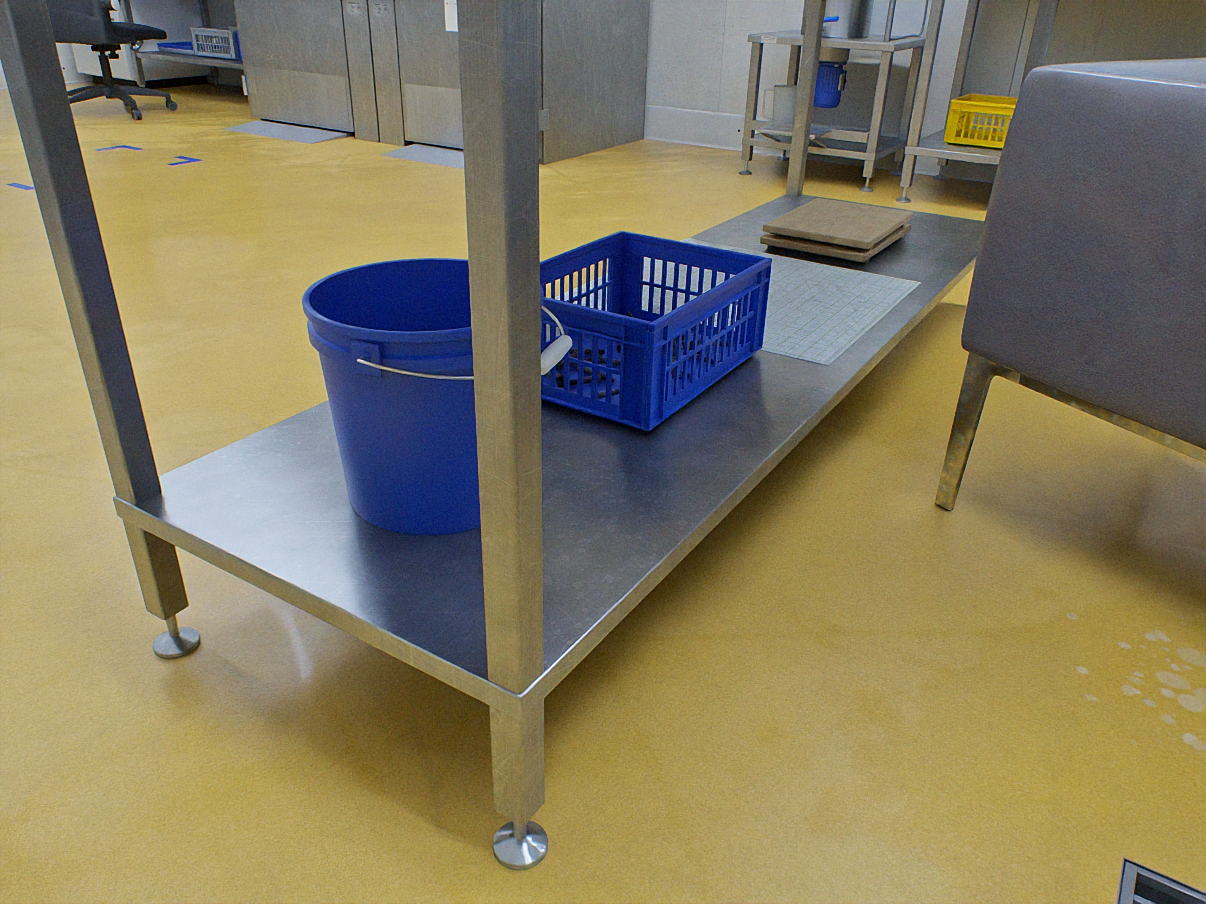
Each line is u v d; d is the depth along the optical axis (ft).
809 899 3.070
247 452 4.091
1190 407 3.910
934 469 5.746
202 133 15.827
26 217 10.612
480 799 3.404
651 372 4.162
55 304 8.037
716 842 3.261
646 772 3.536
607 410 4.419
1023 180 4.342
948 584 4.669
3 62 2.949
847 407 6.531
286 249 9.707
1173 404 3.969
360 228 10.529
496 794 3.061
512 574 2.573
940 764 3.607
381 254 9.626
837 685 3.991
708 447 4.238
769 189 12.900
